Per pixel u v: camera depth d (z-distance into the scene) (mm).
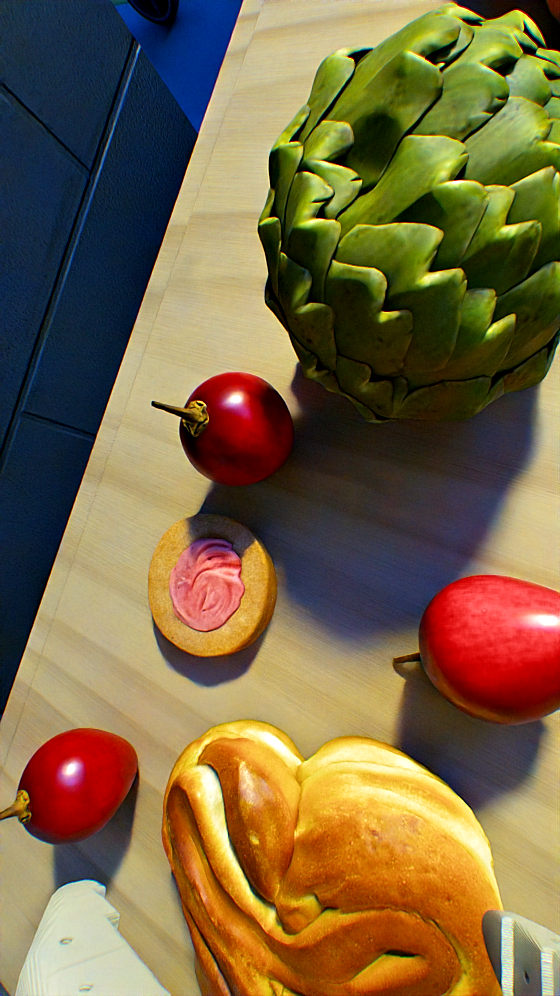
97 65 377
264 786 182
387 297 124
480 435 196
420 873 152
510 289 118
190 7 988
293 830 177
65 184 388
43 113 356
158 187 465
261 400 188
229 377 192
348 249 124
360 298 127
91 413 493
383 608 208
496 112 108
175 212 287
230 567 224
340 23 243
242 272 256
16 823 295
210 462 192
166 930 241
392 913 151
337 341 144
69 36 352
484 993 145
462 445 199
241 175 262
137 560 271
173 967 238
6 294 379
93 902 69
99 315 459
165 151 458
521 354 137
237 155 265
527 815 177
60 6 341
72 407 470
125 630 270
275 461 199
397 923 150
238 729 213
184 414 181
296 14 256
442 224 113
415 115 113
